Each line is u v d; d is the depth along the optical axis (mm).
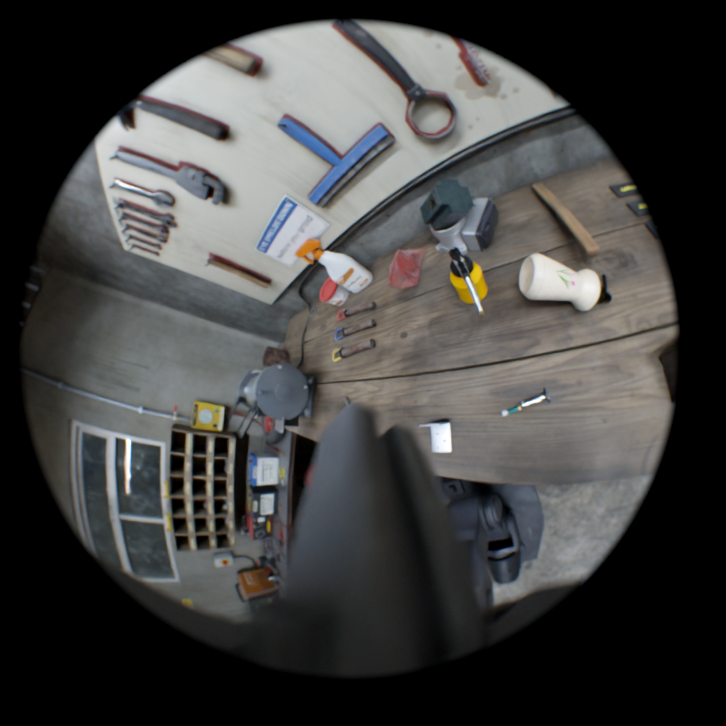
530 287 177
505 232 277
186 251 509
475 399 278
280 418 499
